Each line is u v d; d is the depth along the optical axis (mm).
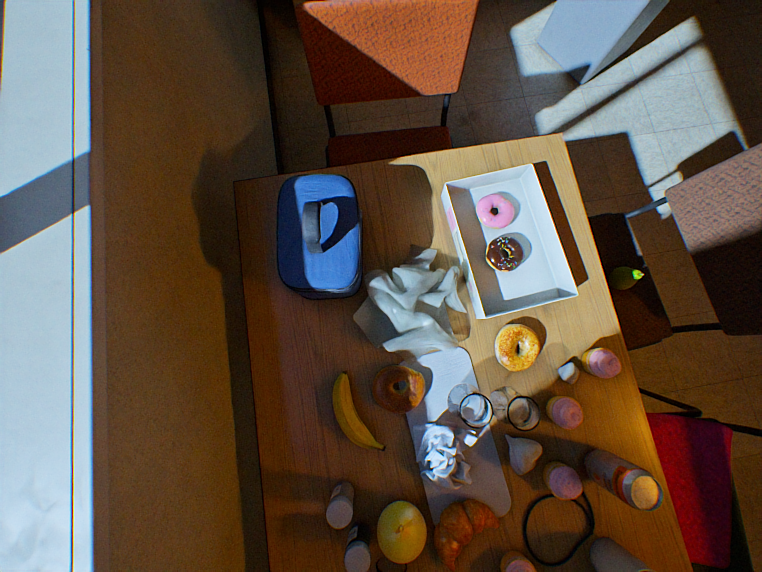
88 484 326
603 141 1596
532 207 726
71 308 358
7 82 408
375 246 716
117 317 421
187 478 504
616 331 689
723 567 851
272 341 675
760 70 1684
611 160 1578
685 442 906
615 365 622
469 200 736
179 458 494
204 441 564
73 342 353
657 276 1474
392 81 892
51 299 360
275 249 711
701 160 1584
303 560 603
